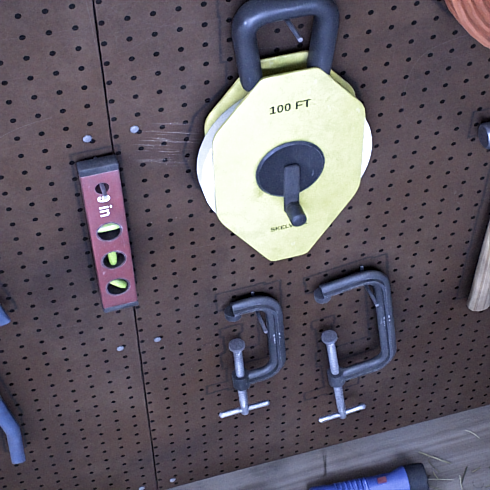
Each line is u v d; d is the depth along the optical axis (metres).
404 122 1.287
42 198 1.211
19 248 1.261
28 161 1.165
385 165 1.335
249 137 1.159
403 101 1.260
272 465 1.833
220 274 1.402
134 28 1.075
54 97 1.110
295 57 1.141
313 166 1.210
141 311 1.413
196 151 1.225
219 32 1.109
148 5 1.059
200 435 1.684
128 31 1.075
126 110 1.151
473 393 1.831
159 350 1.488
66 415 1.540
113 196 1.201
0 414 1.429
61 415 1.536
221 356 1.541
